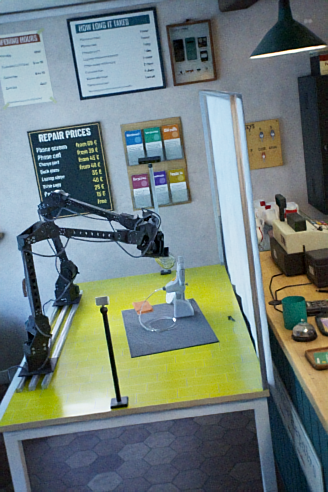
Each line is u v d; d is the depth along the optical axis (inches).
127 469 130.48
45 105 162.76
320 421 72.11
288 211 148.91
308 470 84.47
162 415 89.43
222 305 122.89
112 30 158.61
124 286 143.47
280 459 114.28
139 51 159.85
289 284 108.83
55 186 166.67
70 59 160.43
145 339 111.32
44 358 102.77
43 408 92.31
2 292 173.42
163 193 167.65
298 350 83.33
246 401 89.01
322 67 148.56
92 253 171.63
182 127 164.80
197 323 115.19
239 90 163.10
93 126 163.50
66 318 128.16
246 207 82.45
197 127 164.89
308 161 163.04
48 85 161.63
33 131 163.42
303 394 81.82
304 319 86.39
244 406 89.18
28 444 145.57
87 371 102.33
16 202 168.07
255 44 160.73
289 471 105.12
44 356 102.71
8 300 173.96
